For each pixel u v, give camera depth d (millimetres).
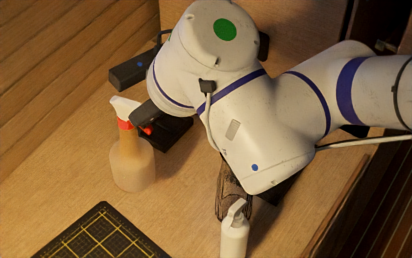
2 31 941
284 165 557
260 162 561
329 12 1056
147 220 1048
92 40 1213
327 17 1067
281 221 1049
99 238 1014
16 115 1072
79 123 1232
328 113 600
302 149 568
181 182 1115
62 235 1017
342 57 630
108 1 1209
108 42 1277
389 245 1924
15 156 1118
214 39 558
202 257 991
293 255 995
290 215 1059
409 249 1911
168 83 626
